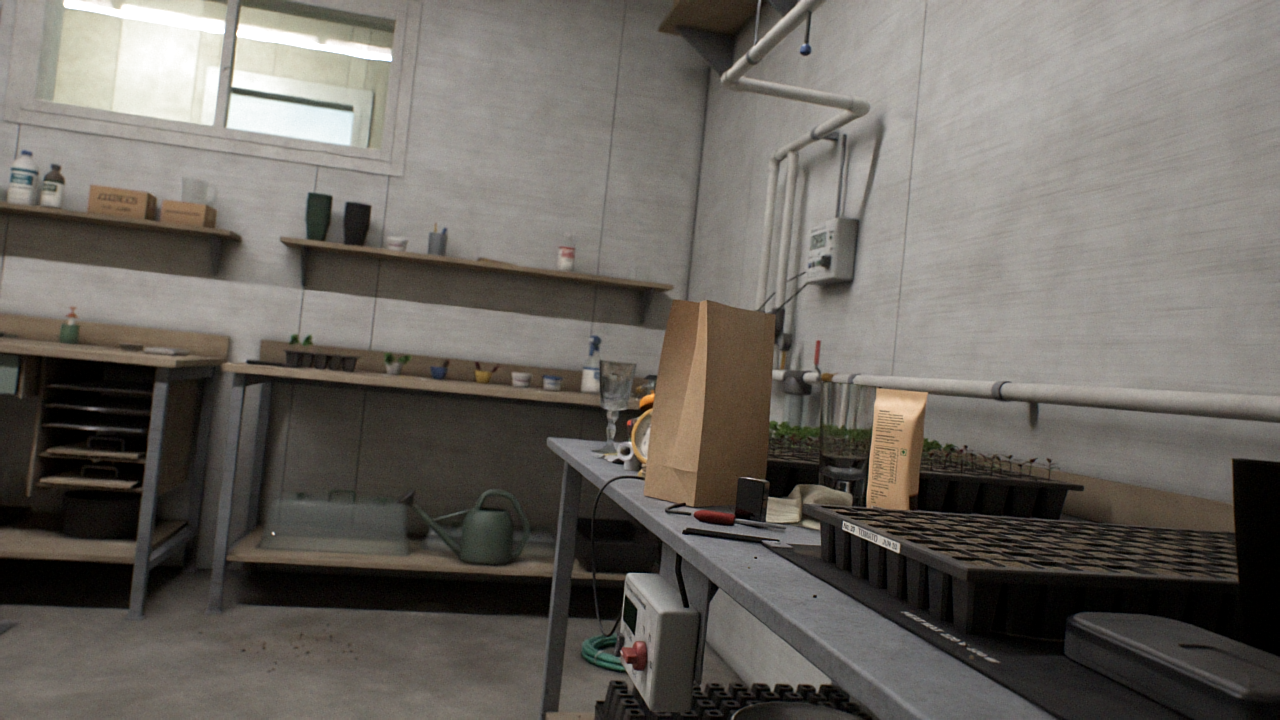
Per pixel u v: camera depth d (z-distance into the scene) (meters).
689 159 4.120
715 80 4.031
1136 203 1.470
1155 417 1.385
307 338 3.534
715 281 3.712
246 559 3.116
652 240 4.080
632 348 4.058
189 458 3.557
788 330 2.883
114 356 2.887
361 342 3.790
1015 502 1.410
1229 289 1.279
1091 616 0.606
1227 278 1.284
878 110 2.421
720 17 3.610
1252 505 0.615
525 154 3.949
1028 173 1.757
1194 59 1.384
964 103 2.008
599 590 3.970
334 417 3.765
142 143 3.597
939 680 0.539
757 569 0.814
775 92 2.289
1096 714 0.492
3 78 3.485
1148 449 1.392
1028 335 1.706
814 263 2.575
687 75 4.118
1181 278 1.364
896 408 1.100
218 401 3.661
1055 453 1.598
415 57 3.835
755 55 2.038
